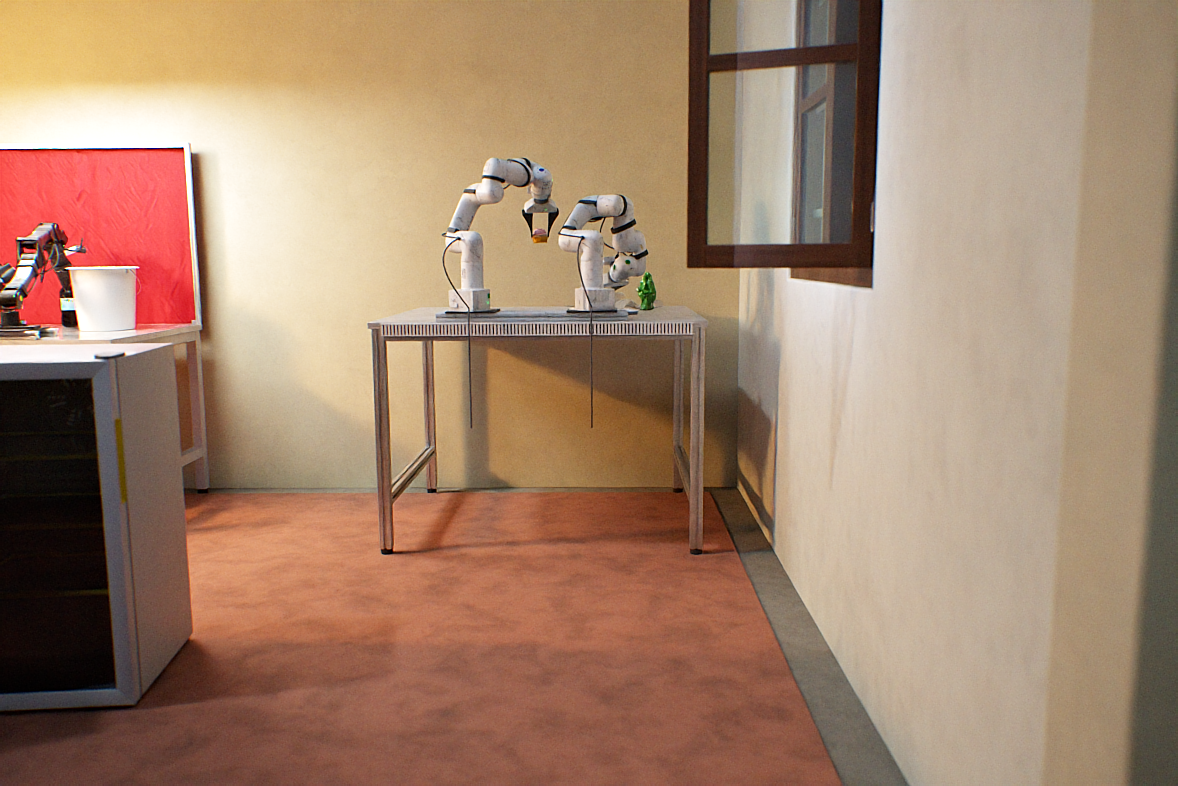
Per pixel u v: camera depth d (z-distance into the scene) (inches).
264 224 175.21
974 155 64.49
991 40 61.66
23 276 149.98
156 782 79.97
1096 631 48.88
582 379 178.04
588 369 177.75
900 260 80.54
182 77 171.80
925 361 74.43
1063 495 52.28
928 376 73.76
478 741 86.16
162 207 172.65
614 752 84.07
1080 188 50.30
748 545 144.28
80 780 80.41
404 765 82.23
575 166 172.54
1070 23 51.33
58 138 173.78
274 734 87.76
